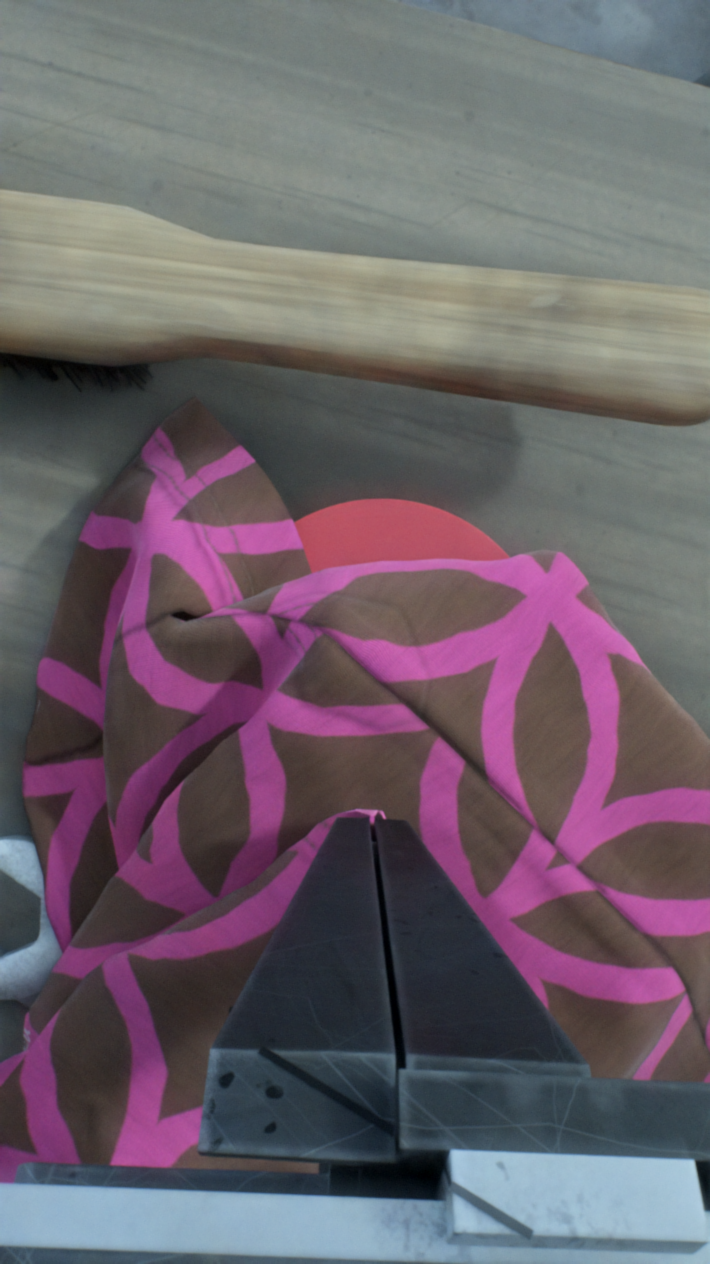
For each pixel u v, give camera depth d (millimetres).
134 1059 203
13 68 249
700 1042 227
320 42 248
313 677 198
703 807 219
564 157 245
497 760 207
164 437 239
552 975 215
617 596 240
